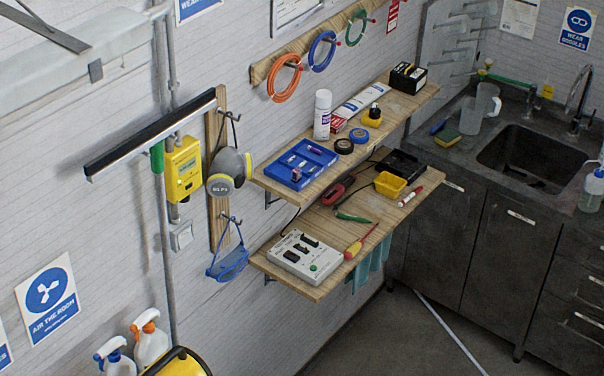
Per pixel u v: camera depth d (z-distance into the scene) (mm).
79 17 1596
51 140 1675
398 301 3745
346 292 3445
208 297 2492
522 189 2987
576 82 2952
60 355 2009
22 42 1509
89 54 1143
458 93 3474
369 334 3587
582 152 3191
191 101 1919
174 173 1995
